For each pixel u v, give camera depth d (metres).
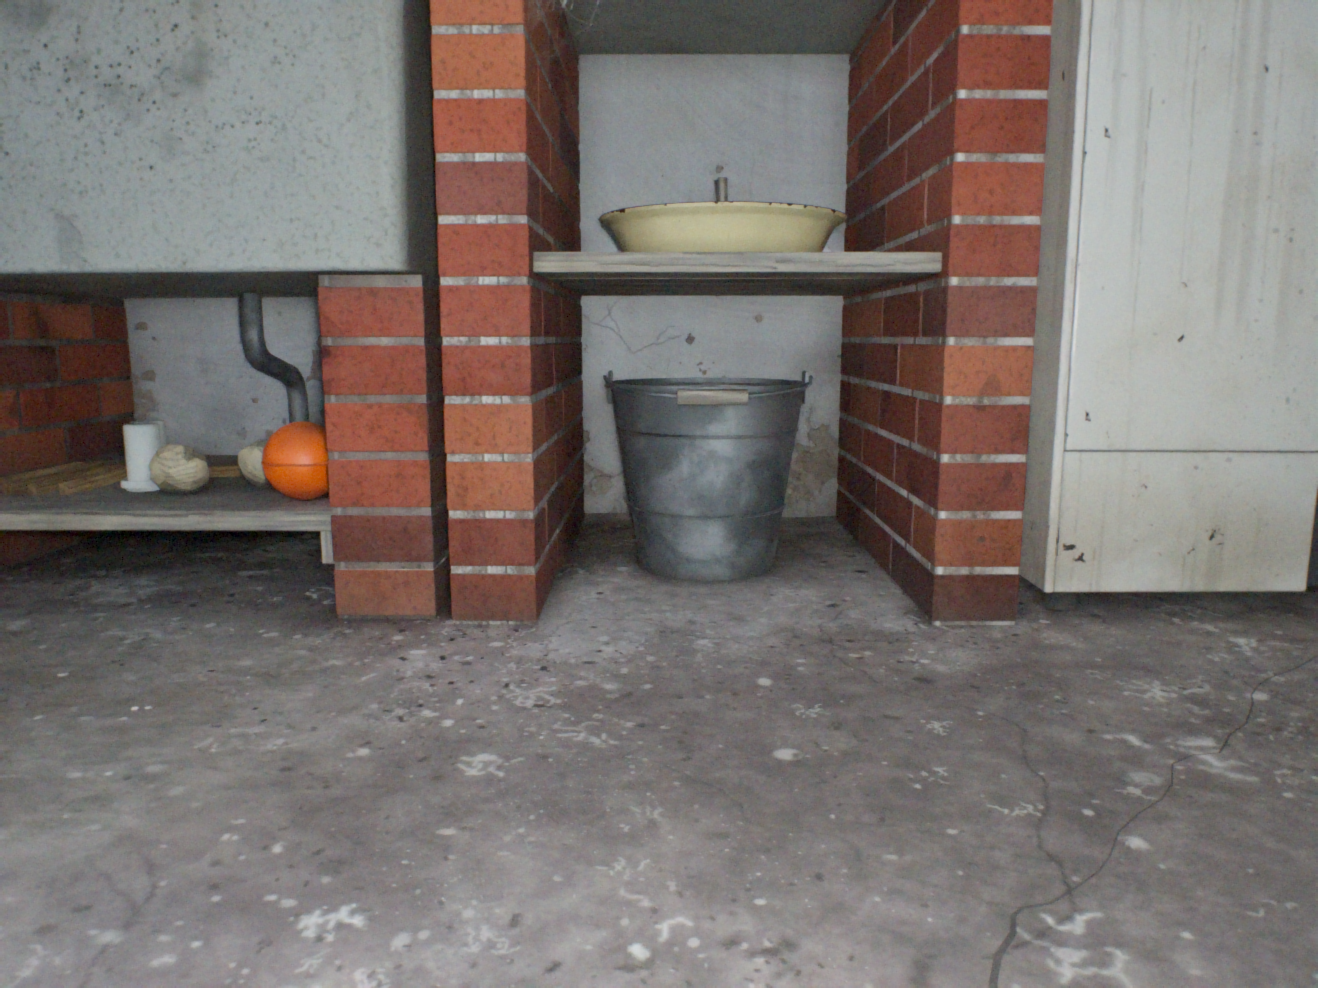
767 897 0.555
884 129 1.308
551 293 1.214
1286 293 1.041
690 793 0.684
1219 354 1.053
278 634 1.043
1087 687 0.885
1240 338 1.050
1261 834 0.617
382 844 0.612
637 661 0.960
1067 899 0.550
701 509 1.248
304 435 1.146
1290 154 1.016
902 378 1.211
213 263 0.998
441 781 0.701
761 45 1.510
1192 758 0.732
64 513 1.114
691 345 1.649
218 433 1.684
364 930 0.522
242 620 1.095
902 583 1.210
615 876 0.577
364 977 0.483
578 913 0.540
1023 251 1.007
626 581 1.274
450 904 0.548
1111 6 0.993
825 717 0.820
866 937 0.517
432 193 1.117
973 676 0.915
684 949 0.507
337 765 0.724
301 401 1.622
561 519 1.328
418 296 1.040
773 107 1.582
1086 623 1.088
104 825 0.629
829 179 1.601
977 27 0.971
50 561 1.382
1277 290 1.041
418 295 1.039
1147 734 0.778
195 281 1.169
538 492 1.091
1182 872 0.576
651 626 1.075
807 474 1.688
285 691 0.875
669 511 1.263
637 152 1.596
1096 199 1.026
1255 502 1.085
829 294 1.556
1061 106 1.049
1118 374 1.058
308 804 0.663
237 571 1.326
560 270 1.034
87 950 0.500
